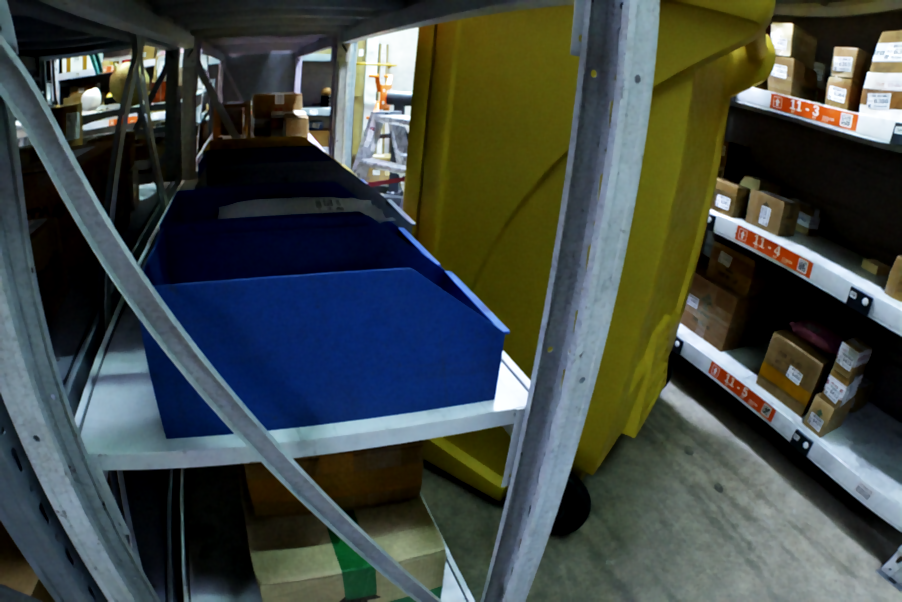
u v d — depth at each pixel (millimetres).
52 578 334
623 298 925
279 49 2659
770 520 1155
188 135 1313
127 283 303
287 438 442
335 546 623
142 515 821
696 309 1772
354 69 3875
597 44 380
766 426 1583
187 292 371
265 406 437
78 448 357
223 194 662
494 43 904
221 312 388
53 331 542
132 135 1017
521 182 963
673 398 1745
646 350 1217
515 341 1099
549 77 864
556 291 468
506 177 979
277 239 543
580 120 405
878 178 1297
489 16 890
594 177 432
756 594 925
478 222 1047
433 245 1114
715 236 2144
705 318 1730
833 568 962
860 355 1073
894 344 1287
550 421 531
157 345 377
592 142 418
